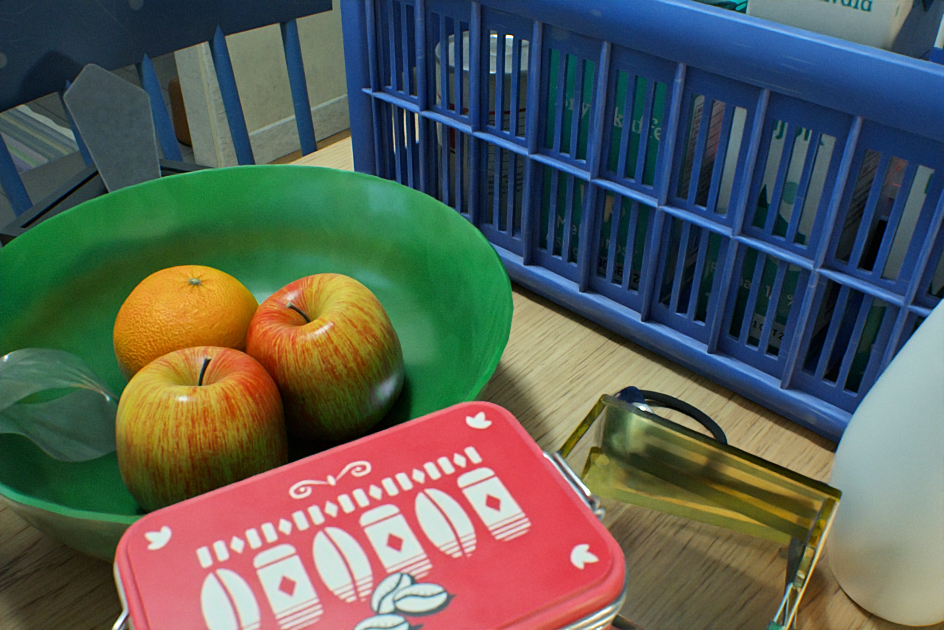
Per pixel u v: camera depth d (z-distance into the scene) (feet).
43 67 2.148
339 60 7.621
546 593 0.699
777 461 1.503
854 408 1.468
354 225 1.696
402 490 0.782
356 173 1.666
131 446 1.239
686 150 1.550
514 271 1.843
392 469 0.801
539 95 1.614
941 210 1.207
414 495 0.777
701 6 1.319
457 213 1.550
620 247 1.736
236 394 1.255
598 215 1.651
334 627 0.675
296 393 1.383
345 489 0.783
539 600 0.694
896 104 1.179
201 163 7.330
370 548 0.733
